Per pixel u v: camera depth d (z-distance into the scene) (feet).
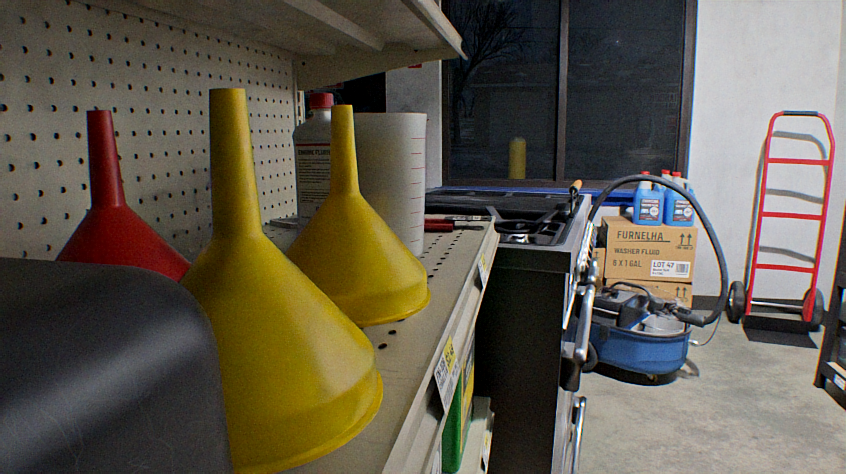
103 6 1.541
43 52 1.362
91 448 0.285
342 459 0.743
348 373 0.817
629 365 7.110
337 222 1.350
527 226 4.191
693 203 6.803
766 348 8.232
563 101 10.211
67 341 0.299
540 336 3.074
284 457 0.723
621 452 5.644
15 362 0.264
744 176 9.485
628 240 8.905
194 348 0.390
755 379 7.186
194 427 0.386
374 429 0.822
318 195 2.208
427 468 0.878
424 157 1.933
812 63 8.774
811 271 8.491
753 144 9.326
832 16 8.511
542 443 3.212
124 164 1.715
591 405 6.689
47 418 0.262
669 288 8.942
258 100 2.602
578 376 3.171
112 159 1.228
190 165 2.079
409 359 1.082
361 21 2.266
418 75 10.459
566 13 9.835
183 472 0.372
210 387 0.409
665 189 9.139
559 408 3.406
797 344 8.284
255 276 0.804
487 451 2.717
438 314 1.350
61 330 0.302
